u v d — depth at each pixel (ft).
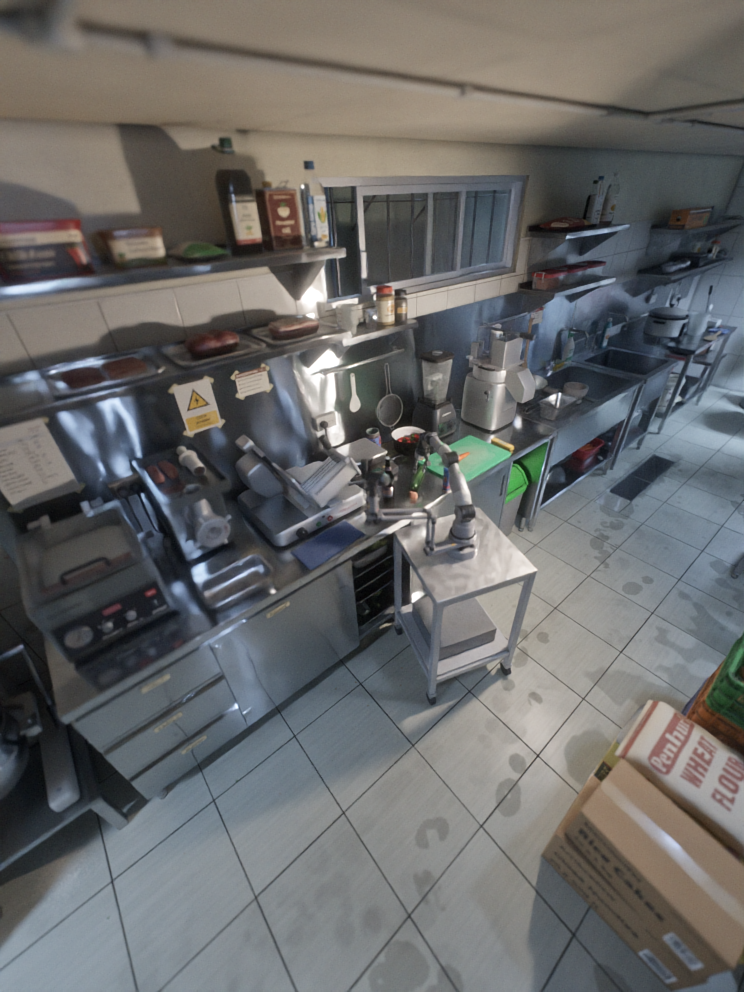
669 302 15.035
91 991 4.421
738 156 13.379
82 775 5.211
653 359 11.745
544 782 5.842
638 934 4.293
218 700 5.468
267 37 2.027
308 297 6.095
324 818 5.586
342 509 6.139
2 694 5.056
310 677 6.658
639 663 7.247
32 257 3.533
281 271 5.686
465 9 1.802
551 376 10.916
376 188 6.150
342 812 5.634
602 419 9.843
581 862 4.542
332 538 5.887
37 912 4.930
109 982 4.468
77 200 4.107
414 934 4.685
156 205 4.516
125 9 1.678
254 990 4.391
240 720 5.969
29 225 3.418
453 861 5.188
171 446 5.735
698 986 4.317
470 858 5.203
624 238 11.075
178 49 2.005
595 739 6.274
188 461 5.169
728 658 5.366
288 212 4.818
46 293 3.542
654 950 4.196
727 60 2.723
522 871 5.088
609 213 8.884
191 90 2.937
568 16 1.919
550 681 7.034
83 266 3.788
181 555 5.483
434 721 6.564
